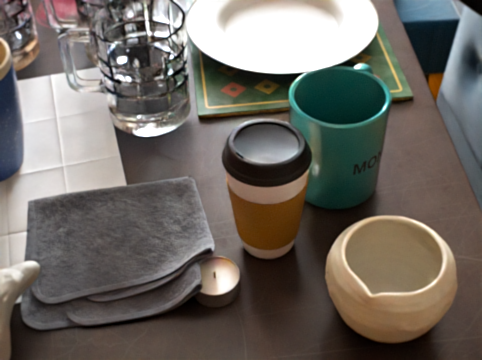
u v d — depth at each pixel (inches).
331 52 30.92
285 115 29.34
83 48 33.14
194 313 22.60
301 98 25.17
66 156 27.89
